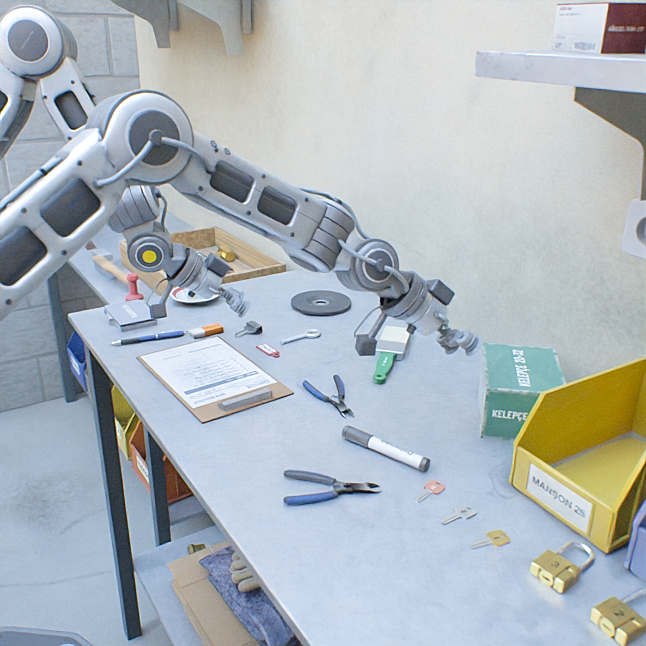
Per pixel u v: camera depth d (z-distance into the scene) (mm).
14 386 2657
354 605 699
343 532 798
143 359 1190
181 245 1157
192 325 1336
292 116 1651
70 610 1777
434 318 935
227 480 887
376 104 1368
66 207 690
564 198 1031
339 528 805
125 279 1748
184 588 1461
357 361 1200
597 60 664
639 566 729
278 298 1470
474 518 823
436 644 656
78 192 694
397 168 1353
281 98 1678
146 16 2064
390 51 1300
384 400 1077
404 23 1251
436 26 1184
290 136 1679
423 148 1276
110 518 1553
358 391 1103
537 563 733
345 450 951
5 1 2212
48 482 2266
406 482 886
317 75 1525
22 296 675
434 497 858
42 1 2267
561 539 790
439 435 987
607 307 1005
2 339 2570
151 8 2064
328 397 1069
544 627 675
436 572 741
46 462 2369
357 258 881
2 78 988
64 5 2302
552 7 982
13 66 982
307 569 744
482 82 1122
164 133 709
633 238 891
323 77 1507
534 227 1091
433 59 1207
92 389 1425
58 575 1888
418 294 918
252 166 790
